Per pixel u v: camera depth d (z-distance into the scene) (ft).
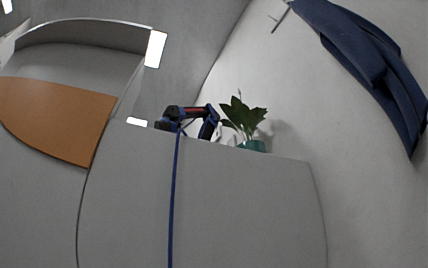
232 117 2.353
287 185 1.260
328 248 0.987
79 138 0.720
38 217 0.336
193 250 0.681
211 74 6.784
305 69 1.935
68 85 0.865
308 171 1.536
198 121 6.928
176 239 0.685
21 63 0.543
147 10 4.531
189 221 0.774
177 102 8.826
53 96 0.735
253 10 3.982
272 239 0.889
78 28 0.999
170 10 4.672
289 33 2.333
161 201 0.777
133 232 0.615
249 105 3.273
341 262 0.718
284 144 2.118
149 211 0.717
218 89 5.406
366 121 1.017
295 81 2.113
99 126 0.826
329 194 1.267
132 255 0.540
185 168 0.960
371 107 0.961
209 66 6.959
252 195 1.048
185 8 4.661
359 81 1.059
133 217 0.661
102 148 0.783
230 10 4.770
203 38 5.784
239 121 2.283
